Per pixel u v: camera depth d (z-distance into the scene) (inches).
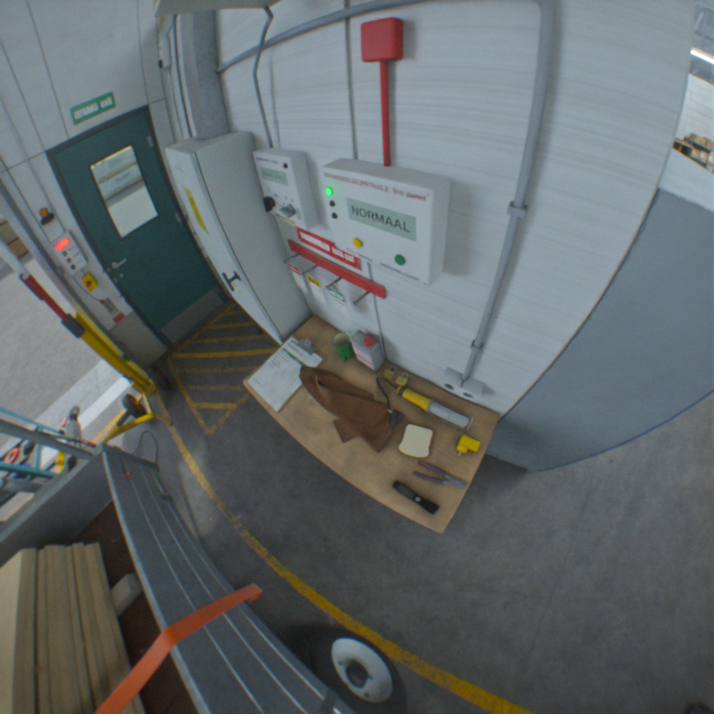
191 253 69.01
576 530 26.58
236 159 25.23
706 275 9.49
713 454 25.90
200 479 31.39
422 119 15.12
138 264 50.36
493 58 11.09
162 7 5.68
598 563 16.93
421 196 14.93
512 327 20.47
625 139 9.72
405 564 24.97
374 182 16.27
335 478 42.51
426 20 11.40
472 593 17.76
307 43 15.78
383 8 11.69
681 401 13.63
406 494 20.54
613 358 16.30
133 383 37.62
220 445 42.13
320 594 15.65
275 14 15.35
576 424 23.50
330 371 35.60
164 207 56.26
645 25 6.13
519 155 13.29
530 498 37.20
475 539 30.04
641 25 6.26
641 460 36.62
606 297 14.44
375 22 11.69
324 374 34.41
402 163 17.69
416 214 15.86
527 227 15.30
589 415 21.42
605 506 29.53
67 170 22.68
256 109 23.34
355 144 19.18
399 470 23.88
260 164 24.67
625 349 15.29
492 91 12.13
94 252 34.76
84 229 30.82
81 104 21.02
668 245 10.58
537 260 16.07
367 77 15.25
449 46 11.78
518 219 14.61
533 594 15.04
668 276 11.24
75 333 23.29
